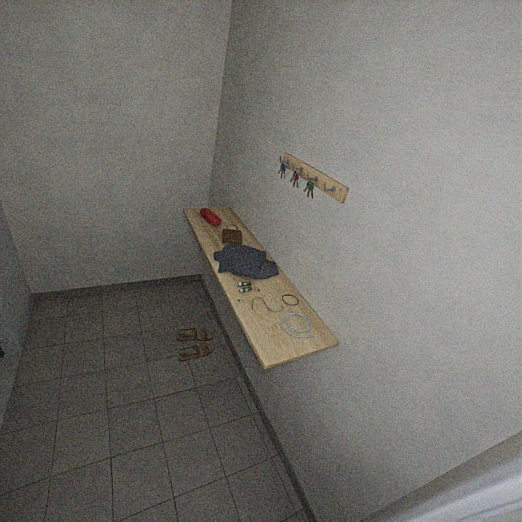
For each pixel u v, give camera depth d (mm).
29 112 1272
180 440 1294
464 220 497
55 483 1056
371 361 748
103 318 1861
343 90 746
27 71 1181
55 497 1021
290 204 1062
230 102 1483
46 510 987
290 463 1212
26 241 1619
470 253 492
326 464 961
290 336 860
